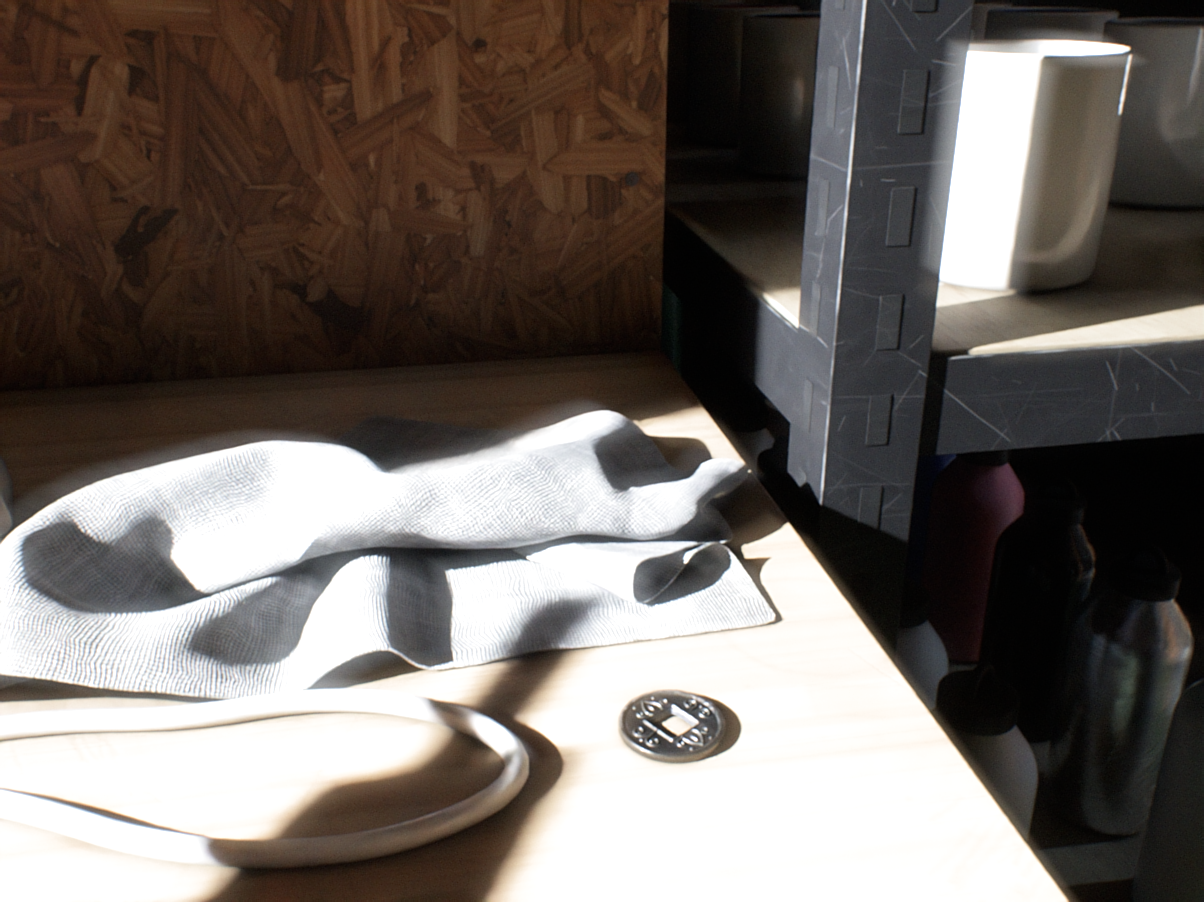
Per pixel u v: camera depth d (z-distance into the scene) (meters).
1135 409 0.446
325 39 0.496
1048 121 0.459
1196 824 0.663
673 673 0.317
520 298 0.557
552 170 0.535
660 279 0.566
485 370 0.548
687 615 0.343
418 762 0.284
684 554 0.360
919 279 0.405
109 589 0.339
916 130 0.382
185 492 0.351
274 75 0.498
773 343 0.482
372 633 0.315
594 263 0.557
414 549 0.380
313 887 0.247
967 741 0.608
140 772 0.282
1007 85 0.458
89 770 0.282
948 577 0.949
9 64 0.478
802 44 0.701
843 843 0.258
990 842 0.258
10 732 0.291
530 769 0.281
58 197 0.502
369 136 0.515
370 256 0.536
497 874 0.250
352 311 0.545
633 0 0.512
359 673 0.319
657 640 0.332
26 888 0.247
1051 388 0.435
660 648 0.329
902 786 0.275
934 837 0.260
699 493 0.381
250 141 0.507
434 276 0.545
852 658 0.324
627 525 0.364
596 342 0.573
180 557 0.351
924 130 0.383
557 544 0.367
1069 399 0.439
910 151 0.385
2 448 0.465
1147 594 0.725
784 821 0.264
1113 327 0.447
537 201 0.540
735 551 0.381
